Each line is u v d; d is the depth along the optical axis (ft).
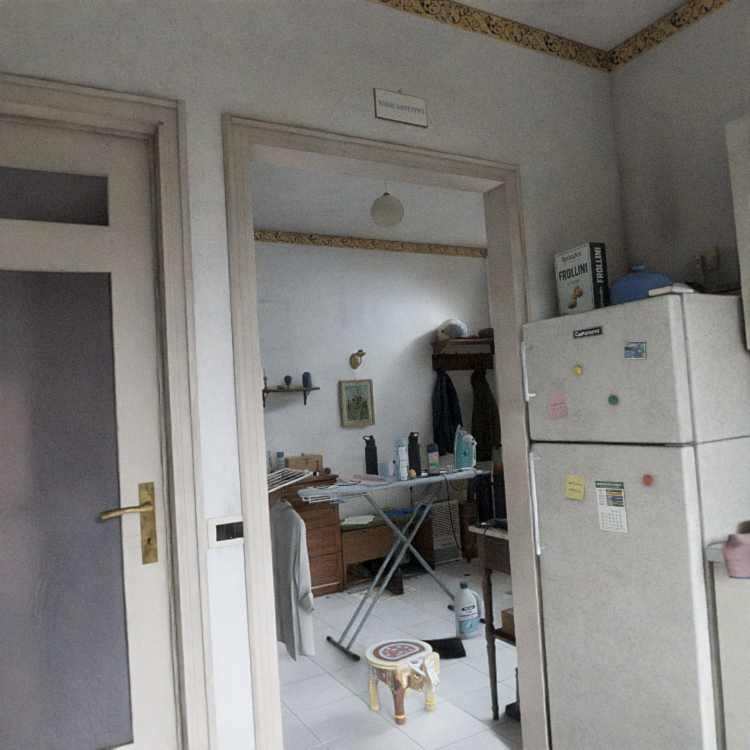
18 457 5.066
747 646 5.219
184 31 5.707
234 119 5.805
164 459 5.521
